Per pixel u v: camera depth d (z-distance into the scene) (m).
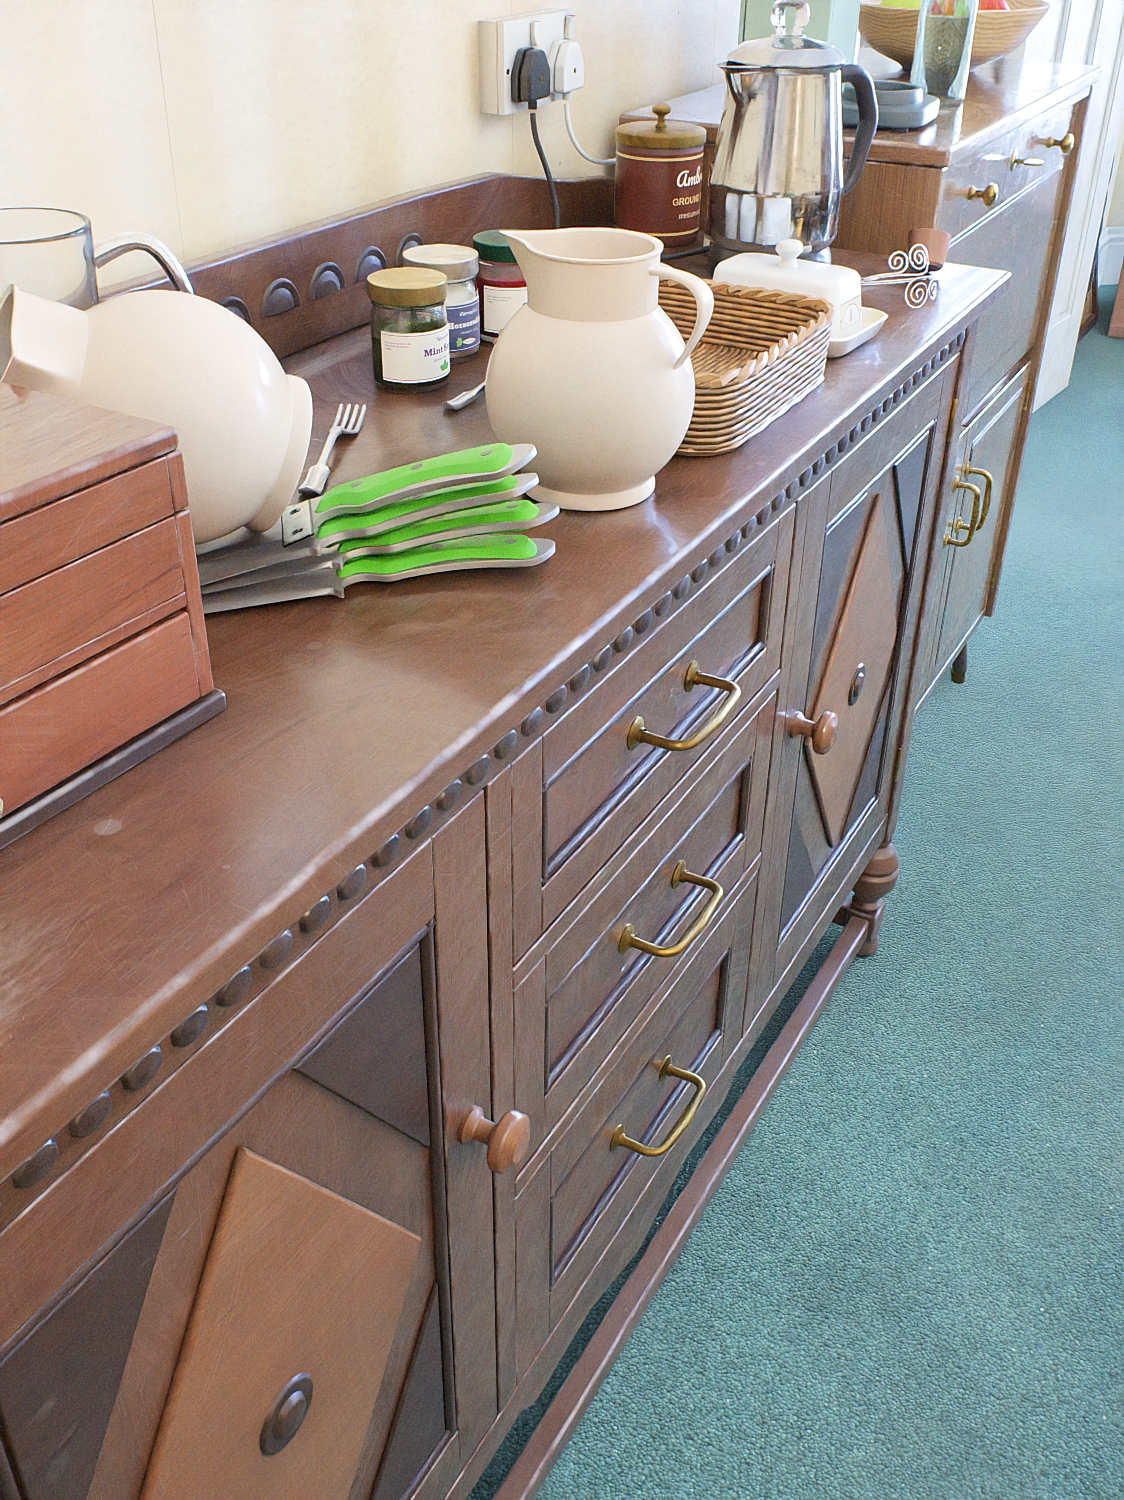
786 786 1.412
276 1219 0.761
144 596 0.695
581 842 0.997
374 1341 0.912
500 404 0.961
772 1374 1.466
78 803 0.692
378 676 0.798
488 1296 1.066
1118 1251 1.599
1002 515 2.498
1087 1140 1.734
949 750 2.470
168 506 0.691
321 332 1.306
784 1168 1.693
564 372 0.927
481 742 0.762
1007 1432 1.416
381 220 1.339
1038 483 3.493
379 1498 0.994
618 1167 1.287
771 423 1.147
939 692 2.636
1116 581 3.038
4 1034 0.559
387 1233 0.886
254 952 0.627
